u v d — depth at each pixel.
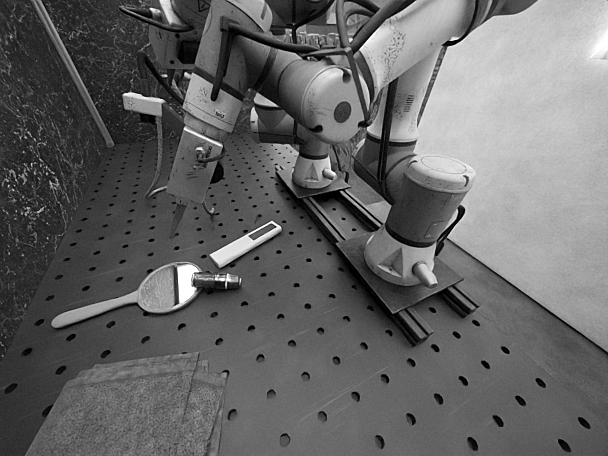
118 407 0.261
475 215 1.482
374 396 0.303
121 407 0.261
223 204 0.637
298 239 0.538
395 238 0.375
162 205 0.621
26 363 0.316
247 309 0.393
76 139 0.686
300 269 0.467
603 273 1.040
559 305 1.211
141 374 0.288
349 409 0.291
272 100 0.296
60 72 0.700
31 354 0.325
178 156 0.267
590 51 0.920
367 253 0.433
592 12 0.893
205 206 0.528
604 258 1.026
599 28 0.887
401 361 0.338
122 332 0.354
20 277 0.379
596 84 0.927
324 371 0.324
